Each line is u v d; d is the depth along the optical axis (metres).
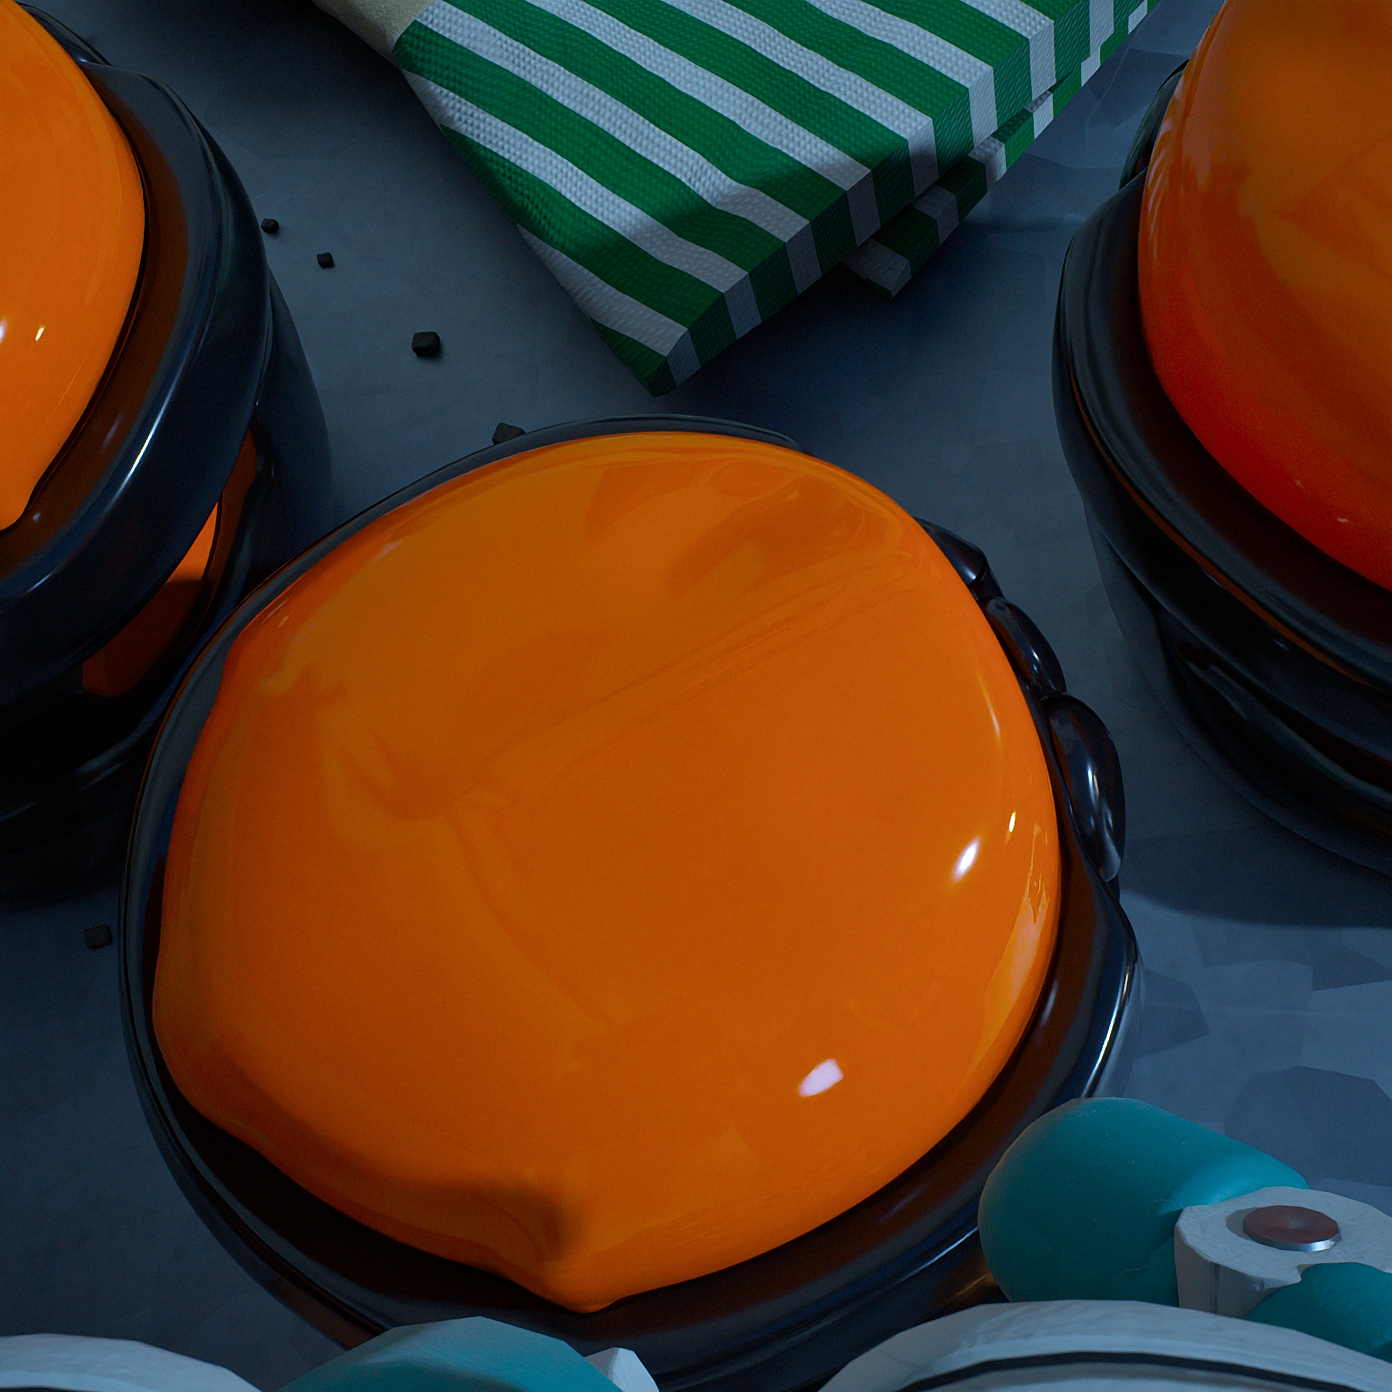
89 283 0.299
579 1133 0.231
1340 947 0.317
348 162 0.402
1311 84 0.262
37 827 0.340
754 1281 0.246
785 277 0.347
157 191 0.319
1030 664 0.269
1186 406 0.270
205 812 0.253
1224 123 0.266
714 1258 0.239
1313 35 0.264
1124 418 0.279
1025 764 0.243
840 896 0.233
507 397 0.378
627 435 0.270
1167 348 0.270
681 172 0.349
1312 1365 0.065
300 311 0.392
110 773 0.338
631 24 0.361
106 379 0.310
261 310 0.322
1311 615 0.263
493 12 0.368
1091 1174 0.176
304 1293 0.252
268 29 0.417
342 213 0.398
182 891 0.251
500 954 0.233
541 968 0.232
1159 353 0.273
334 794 0.244
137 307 0.311
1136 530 0.278
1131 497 0.275
